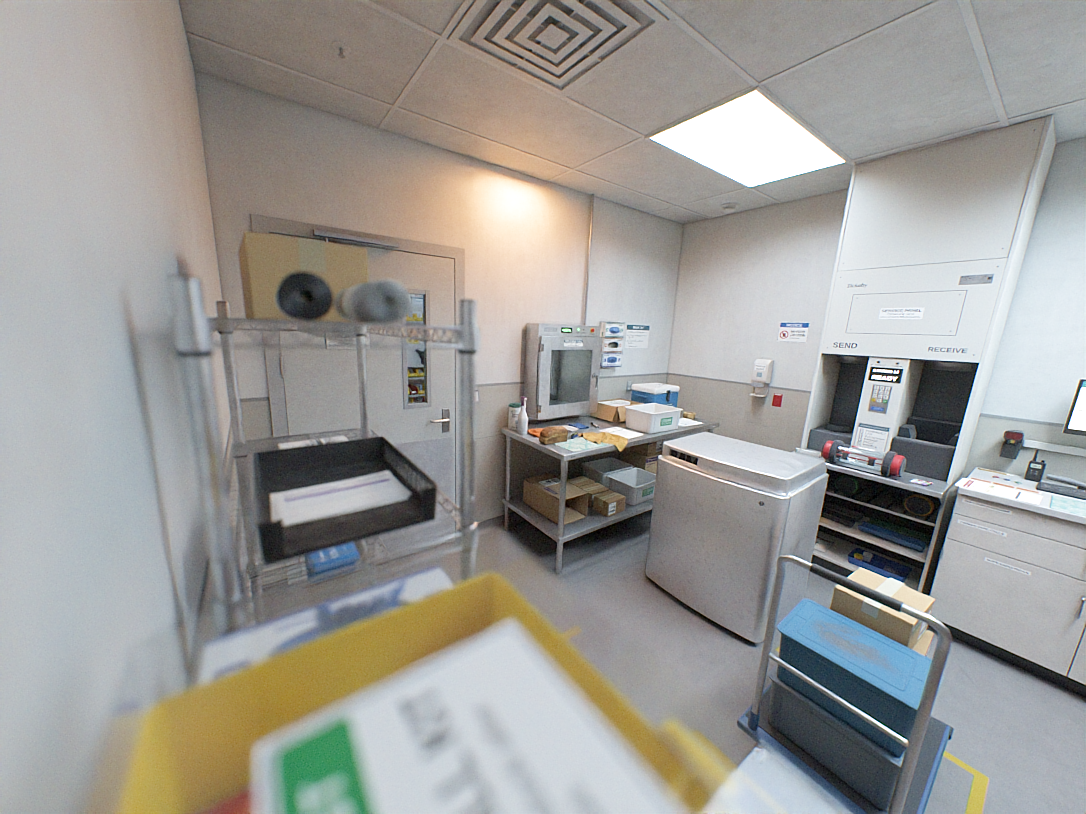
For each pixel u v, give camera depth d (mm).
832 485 2843
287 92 1891
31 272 221
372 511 680
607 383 3701
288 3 1359
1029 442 2265
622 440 2778
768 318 3357
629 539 3139
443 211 2505
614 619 2264
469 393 596
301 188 2053
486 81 1750
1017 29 1364
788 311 3228
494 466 3113
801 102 1825
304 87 1845
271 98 1917
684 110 1922
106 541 282
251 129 1895
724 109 1892
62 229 266
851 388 2900
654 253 3748
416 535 2813
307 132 2024
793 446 3286
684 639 2135
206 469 425
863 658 1322
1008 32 1378
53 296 243
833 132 2080
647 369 4014
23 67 238
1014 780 1506
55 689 201
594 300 3409
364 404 1202
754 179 2724
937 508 2340
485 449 3032
